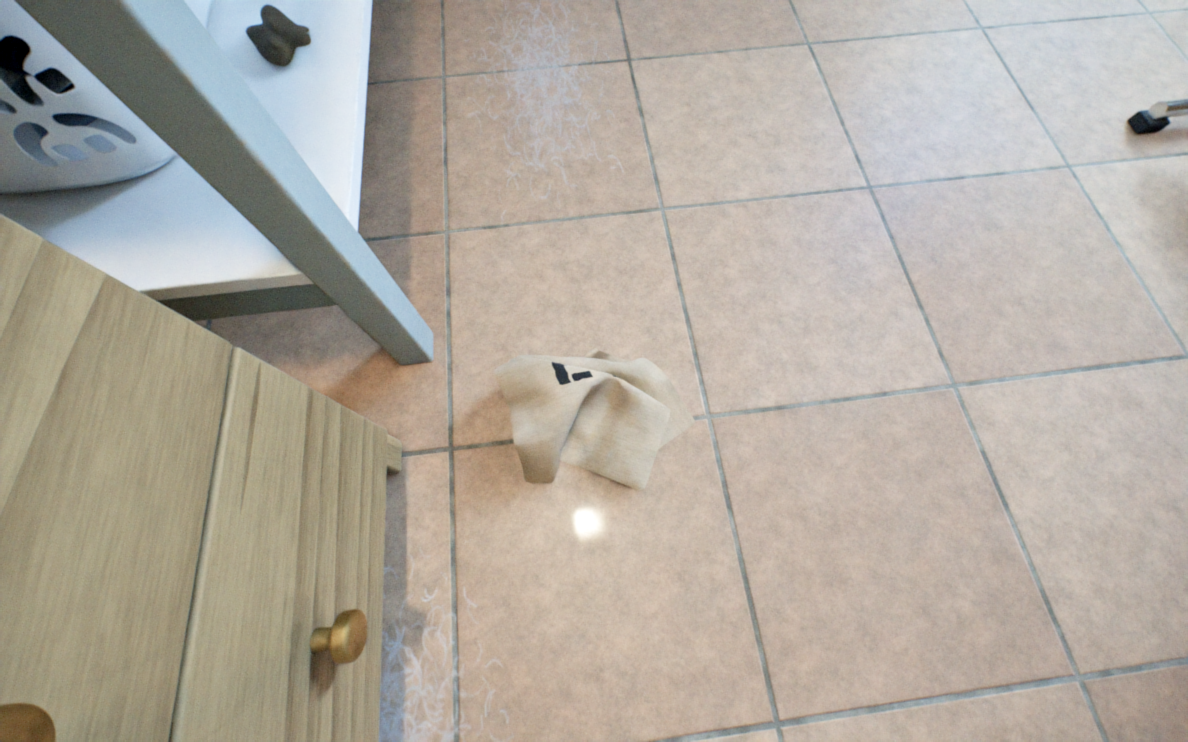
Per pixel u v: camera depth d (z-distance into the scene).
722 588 0.520
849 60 0.820
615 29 0.850
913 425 0.586
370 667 0.401
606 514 0.548
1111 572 0.525
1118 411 0.592
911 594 0.518
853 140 0.754
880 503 0.552
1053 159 0.739
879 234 0.689
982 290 0.655
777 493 0.557
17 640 0.161
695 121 0.769
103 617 0.190
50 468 0.177
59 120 0.463
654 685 0.487
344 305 0.461
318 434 0.363
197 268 0.414
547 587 0.521
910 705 0.481
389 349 0.564
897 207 0.706
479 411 0.593
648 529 0.542
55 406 0.182
